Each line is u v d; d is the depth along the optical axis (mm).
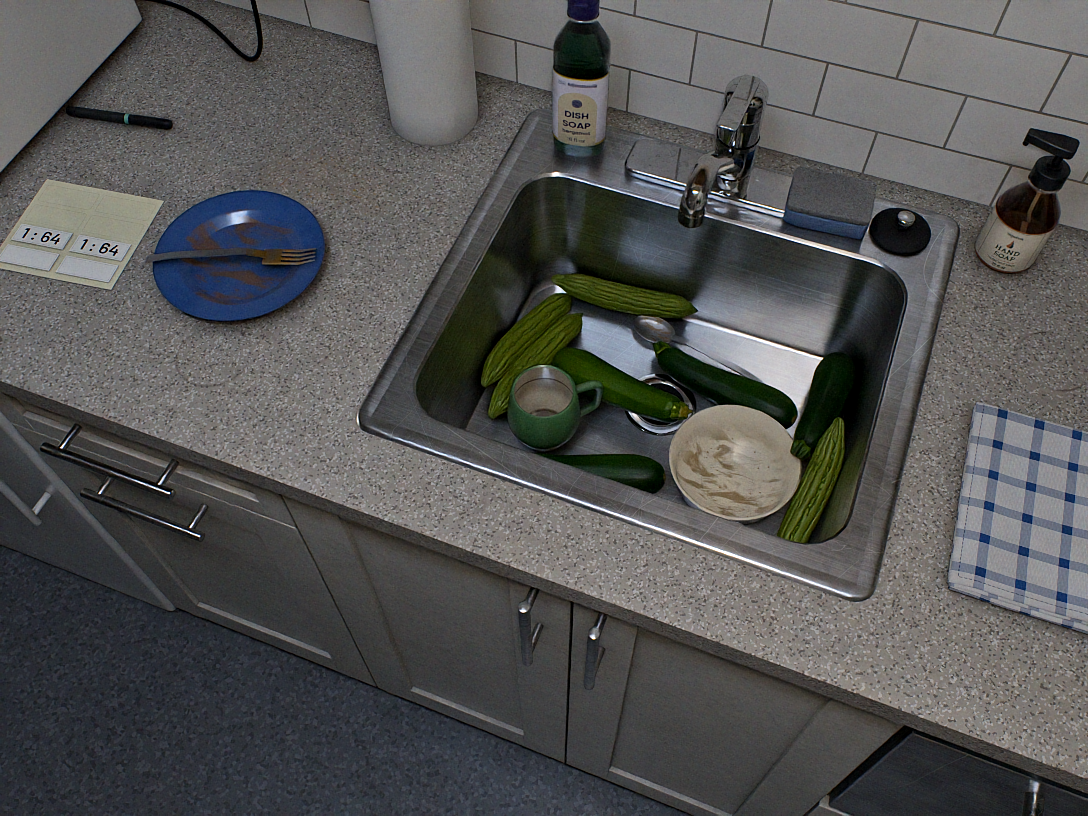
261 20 1374
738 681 1062
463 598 1180
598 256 1306
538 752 1748
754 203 1175
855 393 1228
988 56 1042
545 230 1290
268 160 1235
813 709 1046
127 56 1336
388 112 1279
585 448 1227
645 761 1471
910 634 917
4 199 1202
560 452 1224
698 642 932
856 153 1199
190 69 1322
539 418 1142
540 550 962
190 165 1231
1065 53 1010
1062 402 1047
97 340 1094
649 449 1226
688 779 1462
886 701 885
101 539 1575
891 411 1039
